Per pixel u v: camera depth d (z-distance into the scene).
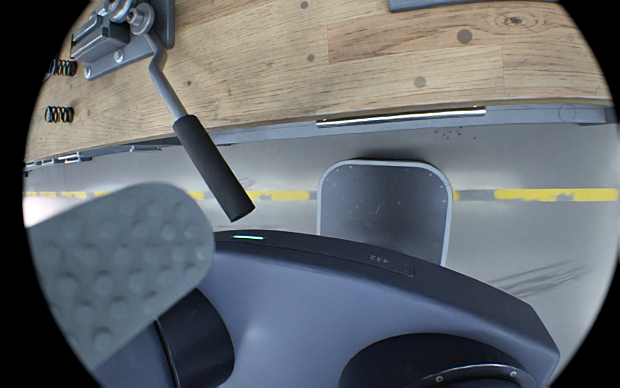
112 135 0.395
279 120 0.302
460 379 0.154
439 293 0.197
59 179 2.086
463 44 0.224
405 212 0.898
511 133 0.964
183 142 0.260
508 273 1.034
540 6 0.195
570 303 0.957
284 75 0.284
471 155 1.025
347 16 0.253
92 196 1.901
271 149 1.311
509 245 1.020
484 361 0.154
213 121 0.323
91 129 0.414
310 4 0.263
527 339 0.167
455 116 0.316
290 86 0.284
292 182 1.299
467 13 0.218
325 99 0.273
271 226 1.375
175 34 0.326
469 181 1.041
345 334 0.211
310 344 0.224
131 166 1.681
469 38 0.221
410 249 0.910
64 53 0.433
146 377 0.196
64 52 0.433
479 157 1.016
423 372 0.156
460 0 0.211
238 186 0.260
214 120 0.322
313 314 0.218
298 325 0.224
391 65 0.247
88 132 0.419
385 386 0.161
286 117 0.291
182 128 0.258
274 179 1.330
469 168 1.034
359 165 0.926
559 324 0.980
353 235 0.970
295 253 0.237
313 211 1.284
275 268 0.223
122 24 0.327
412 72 0.242
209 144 0.263
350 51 0.258
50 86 0.465
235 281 0.240
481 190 1.029
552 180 0.935
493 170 1.005
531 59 0.207
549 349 0.161
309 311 0.219
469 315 0.179
